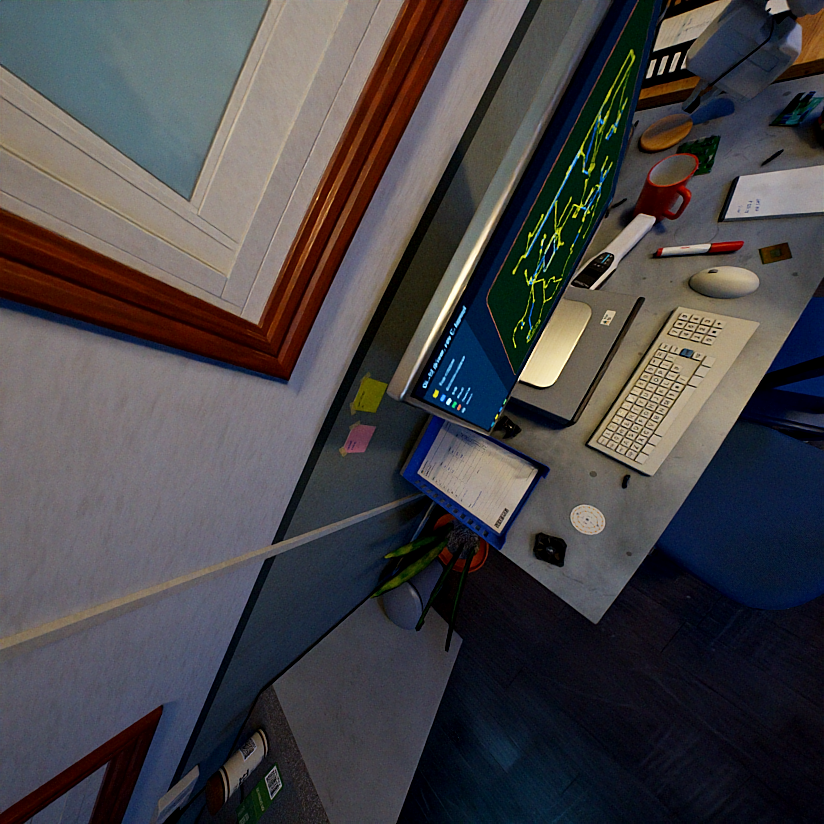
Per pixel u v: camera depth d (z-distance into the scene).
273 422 0.320
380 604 1.174
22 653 0.196
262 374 0.278
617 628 0.890
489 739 1.048
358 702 0.762
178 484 0.255
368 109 0.221
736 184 0.403
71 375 0.161
